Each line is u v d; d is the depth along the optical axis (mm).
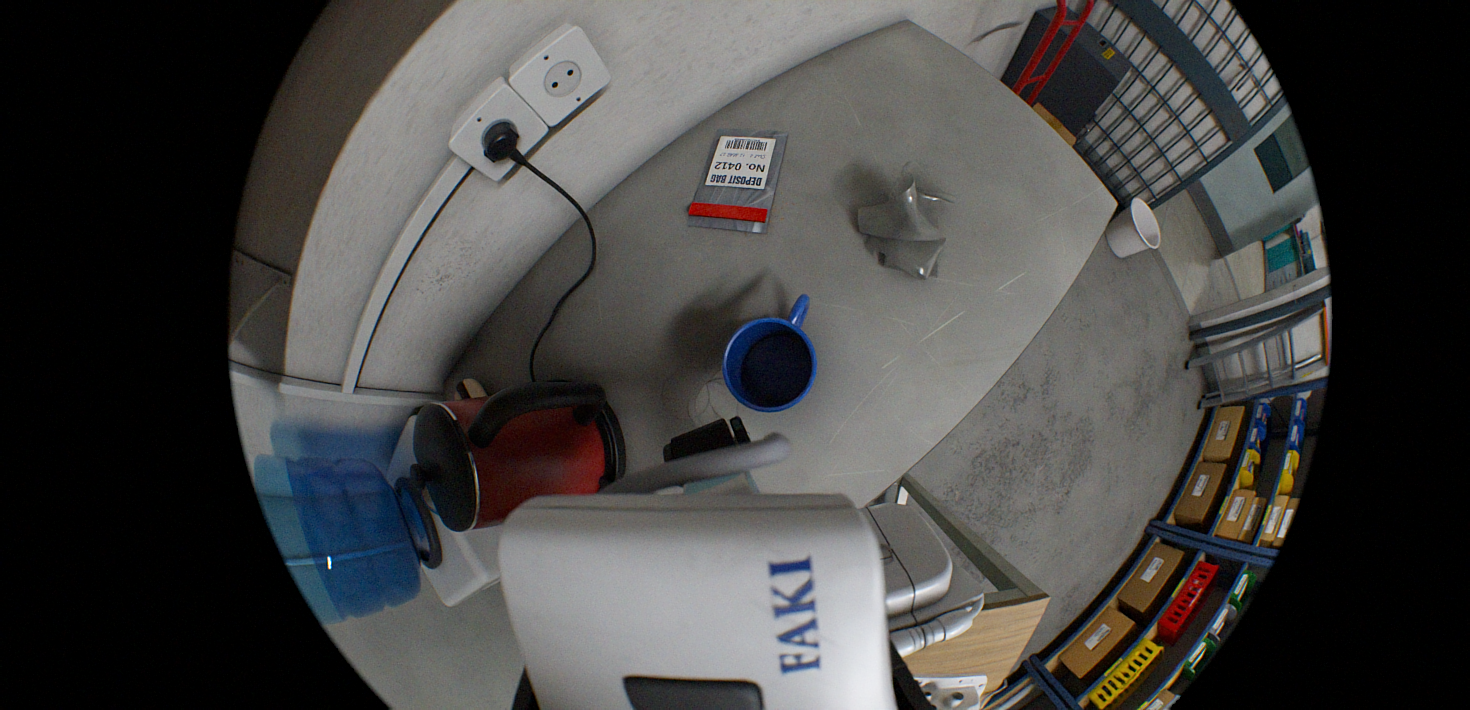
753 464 56
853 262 397
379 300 216
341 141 80
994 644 254
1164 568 546
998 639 255
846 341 381
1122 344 1135
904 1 436
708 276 409
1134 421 1049
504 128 212
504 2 136
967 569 1040
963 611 82
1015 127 418
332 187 94
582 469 304
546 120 254
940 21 539
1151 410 1038
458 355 426
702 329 398
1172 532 662
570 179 382
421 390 383
